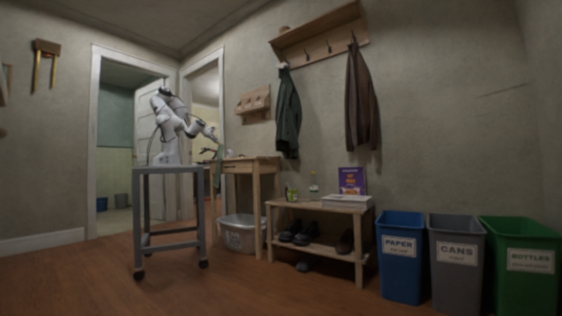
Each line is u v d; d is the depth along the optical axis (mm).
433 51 1188
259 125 2026
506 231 928
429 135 1196
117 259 1558
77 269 1364
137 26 2335
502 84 986
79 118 2032
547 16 710
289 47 1817
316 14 1683
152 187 2946
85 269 1371
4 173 1559
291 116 1654
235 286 1194
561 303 690
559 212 748
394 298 963
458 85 1111
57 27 1898
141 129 3178
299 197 1683
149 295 1099
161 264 1487
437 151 1169
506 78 975
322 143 1622
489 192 1010
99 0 1889
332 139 1574
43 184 1766
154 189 2916
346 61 1522
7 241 1522
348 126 1420
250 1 2069
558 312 705
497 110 1000
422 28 1223
